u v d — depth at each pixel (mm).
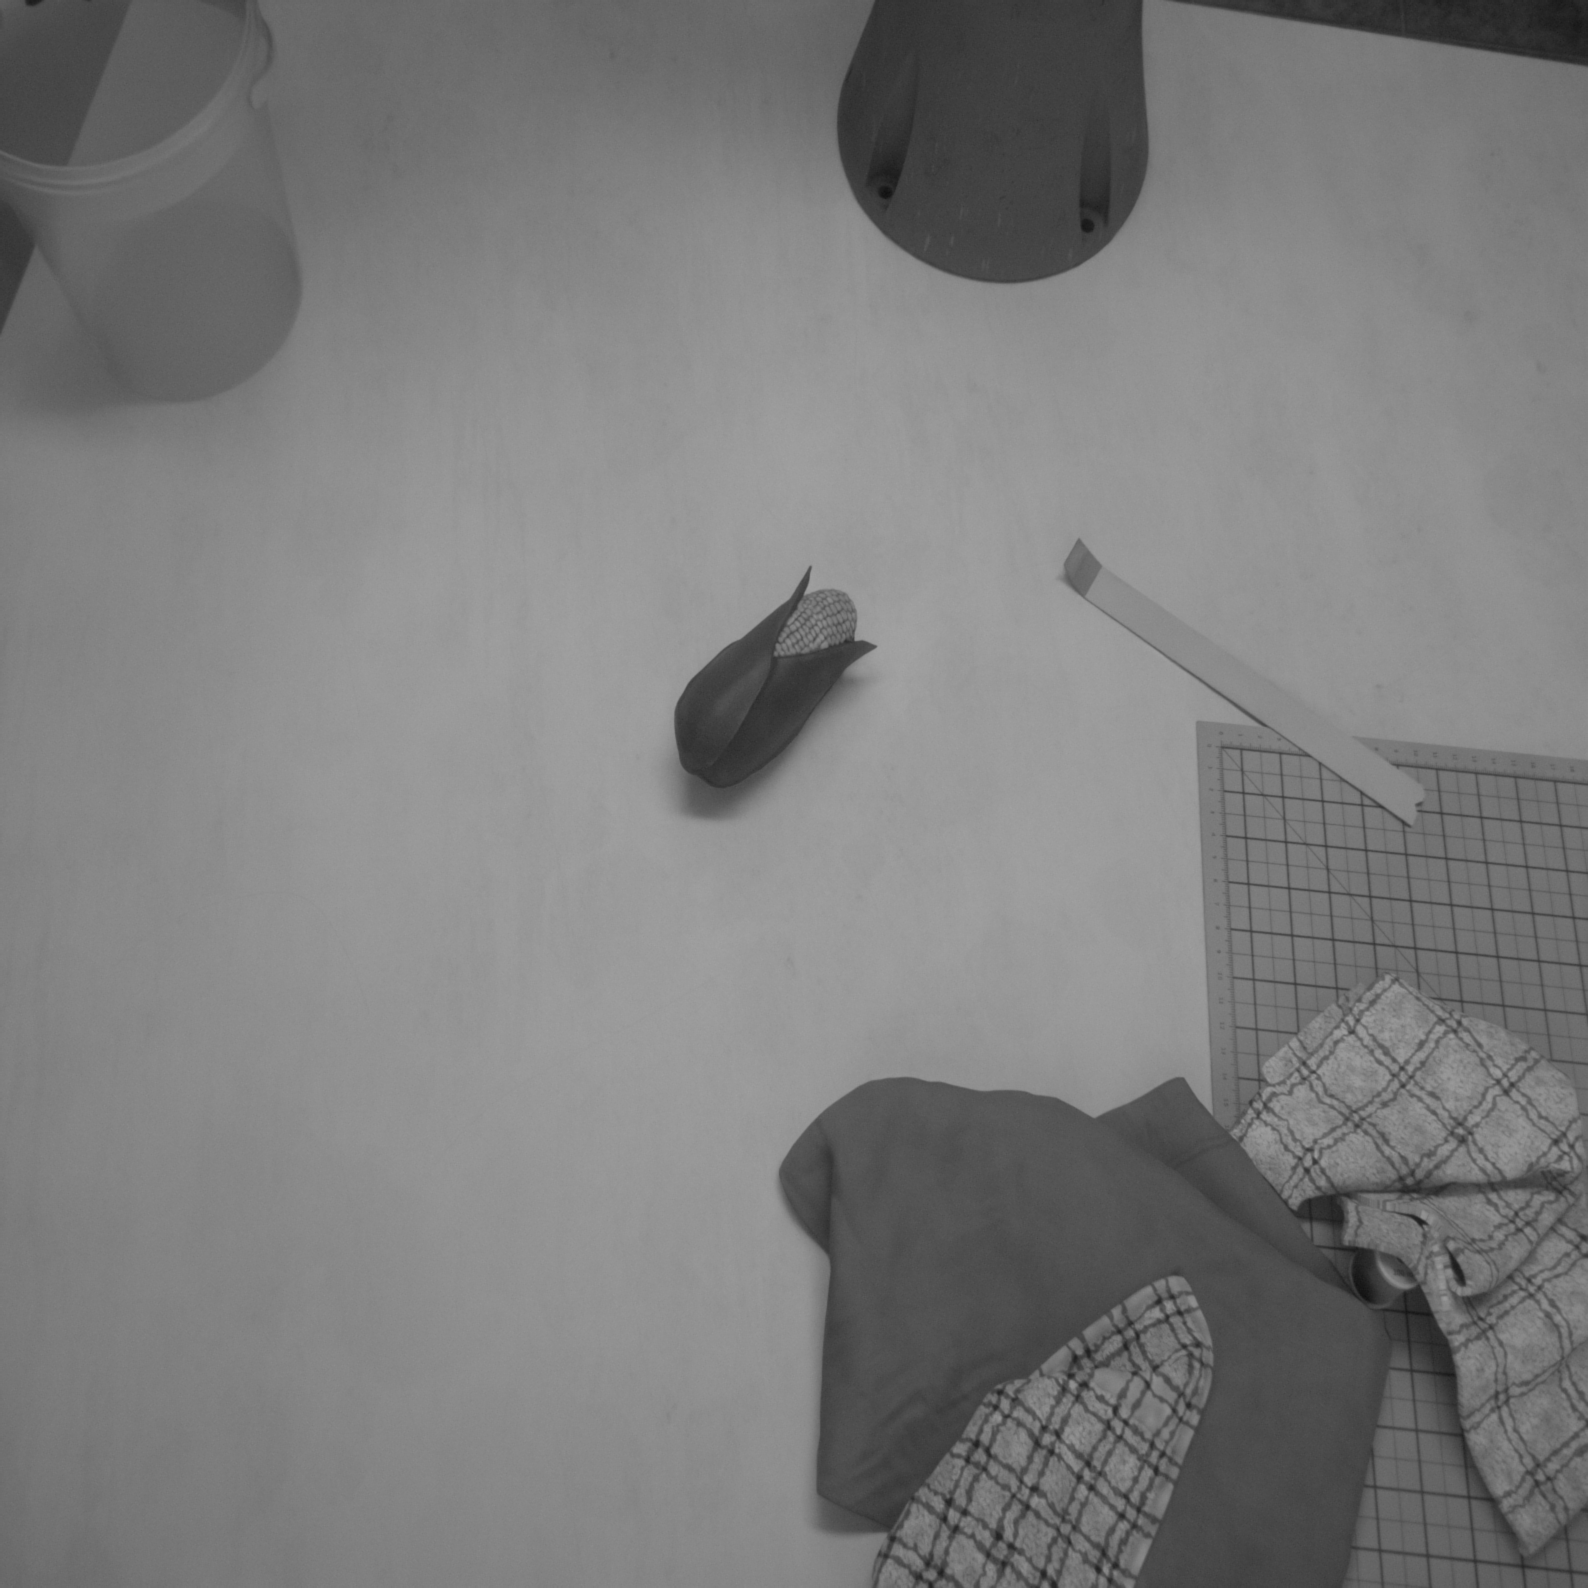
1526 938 929
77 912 915
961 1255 828
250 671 978
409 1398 818
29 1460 801
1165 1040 903
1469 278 1125
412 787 951
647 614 1001
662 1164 868
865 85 1106
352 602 999
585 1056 890
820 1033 899
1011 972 916
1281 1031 903
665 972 910
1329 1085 880
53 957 904
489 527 1023
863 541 1026
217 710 967
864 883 935
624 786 955
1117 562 1025
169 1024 890
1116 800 960
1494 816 959
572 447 1049
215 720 964
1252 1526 787
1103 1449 790
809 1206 848
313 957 908
